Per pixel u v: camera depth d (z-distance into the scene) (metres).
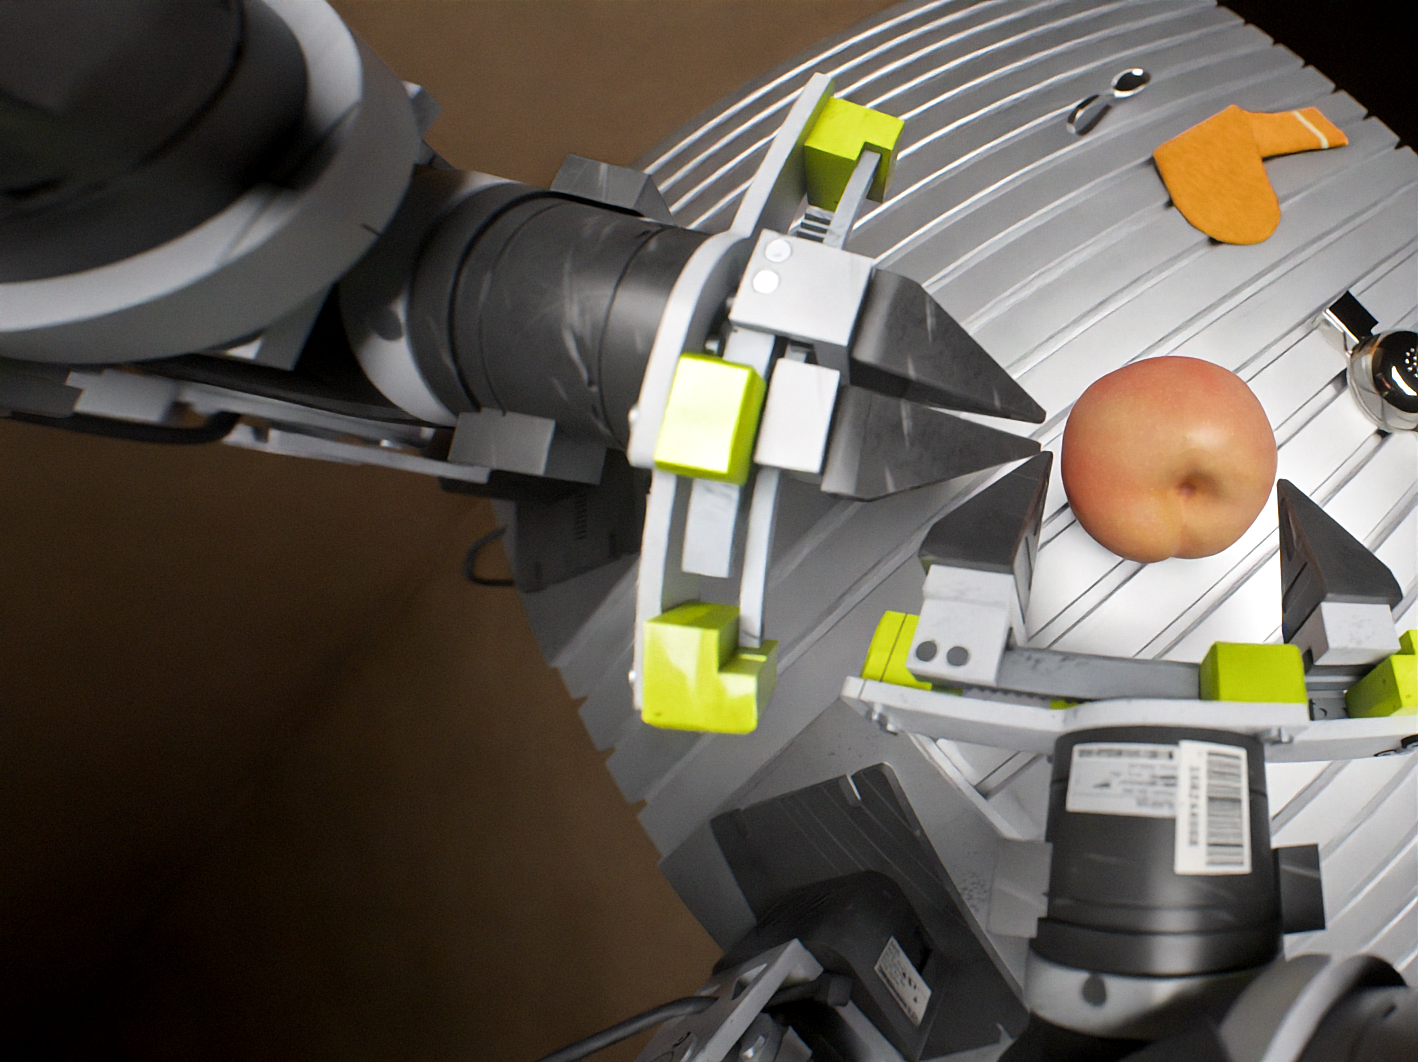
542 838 0.689
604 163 0.056
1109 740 0.091
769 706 0.201
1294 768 0.234
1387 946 0.218
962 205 0.267
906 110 0.276
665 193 0.239
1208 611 0.247
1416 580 0.274
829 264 0.085
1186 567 0.246
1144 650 0.247
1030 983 0.064
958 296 0.255
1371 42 0.319
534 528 0.168
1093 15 0.326
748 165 0.252
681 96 0.661
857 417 0.097
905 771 0.195
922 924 0.171
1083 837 0.079
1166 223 0.281
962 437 0.120
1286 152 0.302
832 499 0.226
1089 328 0.261
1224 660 0.103
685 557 0.069
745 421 0.069
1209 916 0.067
